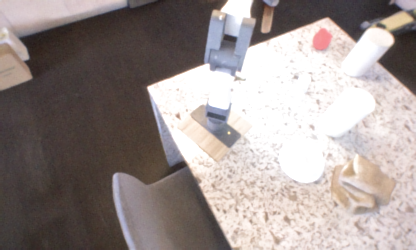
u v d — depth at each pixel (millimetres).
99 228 1601
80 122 1958
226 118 835
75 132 1916
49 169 1774
